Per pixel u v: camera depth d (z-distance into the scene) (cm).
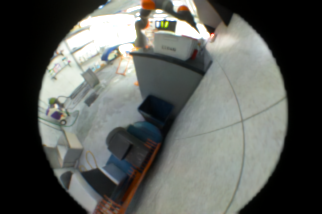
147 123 60.1
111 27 97.2
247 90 5.1
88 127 84.8
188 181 8.1
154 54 36.2
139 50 41.4
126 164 36.5
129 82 146.6
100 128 89.2
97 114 99.6
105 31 94.0
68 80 86.2
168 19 423.9
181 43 26.1
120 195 14.1
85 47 80.1
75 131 73.5
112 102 115.7
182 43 25.9
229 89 9.4
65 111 71.9
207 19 24.1
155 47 34.6
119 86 138.0
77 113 91.2
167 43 29.3
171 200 7.0
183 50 29.3
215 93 14.9
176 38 24.6
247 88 5.1
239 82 6.8
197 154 11.1
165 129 103.6
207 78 26.6
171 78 47.7
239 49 6.0
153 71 48.9
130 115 107.8
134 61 46.2
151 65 44.5
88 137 77.0
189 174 9.2
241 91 6.2
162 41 29.2
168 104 73.5
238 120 5.8
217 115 11.1
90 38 72.0
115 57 205.5
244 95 5.6
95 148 72.3
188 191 6.3
